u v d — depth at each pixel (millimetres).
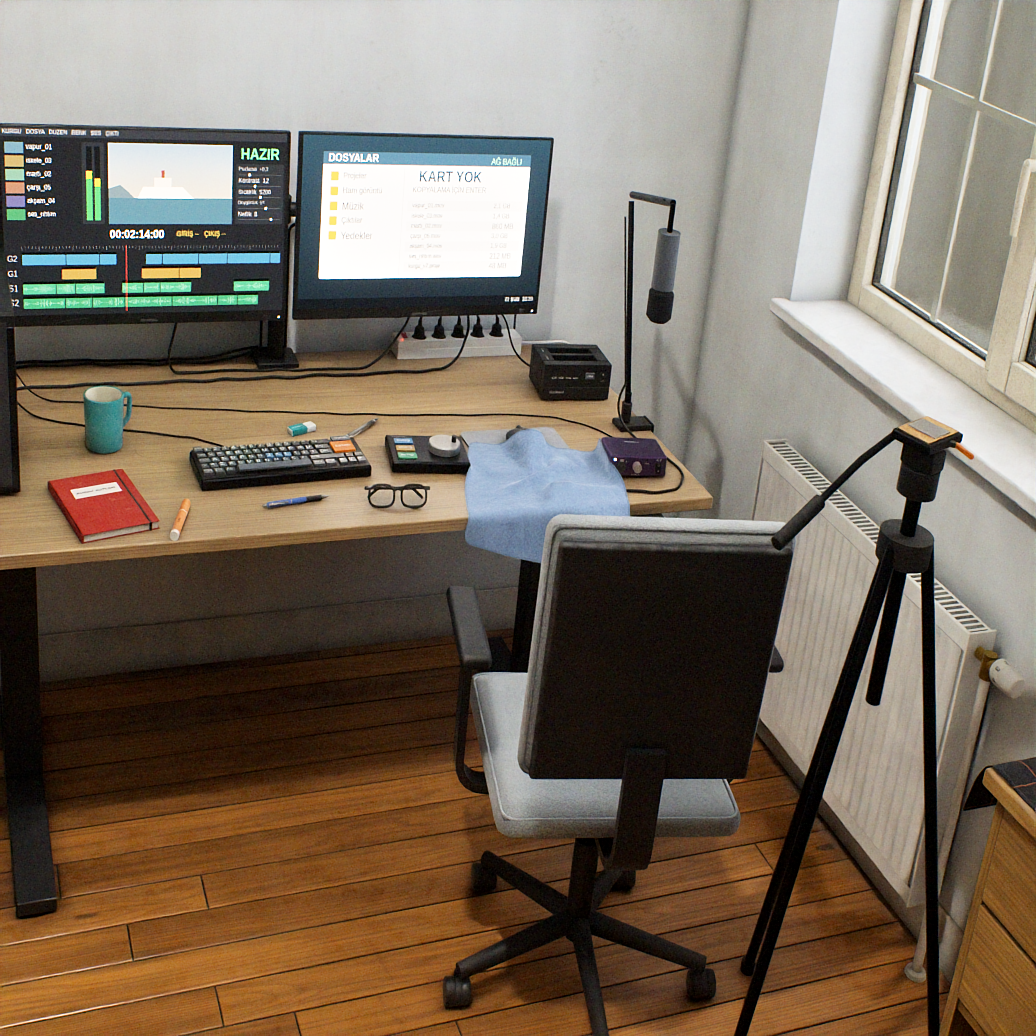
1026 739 2764
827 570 3204
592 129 3530
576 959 2939
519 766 2453
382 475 2926
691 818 2579
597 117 3523
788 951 3034
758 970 2467
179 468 2844
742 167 3634
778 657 2621
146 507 2663
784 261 3474
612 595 2282
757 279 3594
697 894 3151
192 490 2773
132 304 3051
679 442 3975
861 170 3398
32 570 2978
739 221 3661
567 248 3624
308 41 3193
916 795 2937
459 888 3075
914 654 2919
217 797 3231
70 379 3135
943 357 3185
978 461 2794
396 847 3162
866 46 3279
